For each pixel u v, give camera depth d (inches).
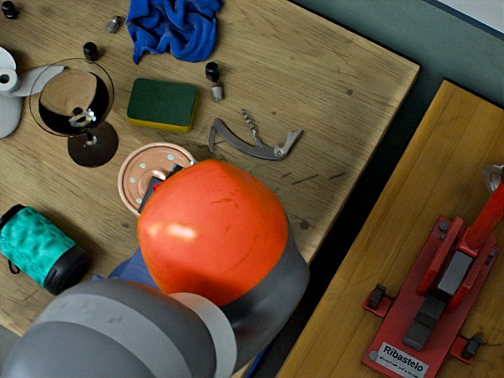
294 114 56.40
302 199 54.61
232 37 58.25
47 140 56.34
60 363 25.47
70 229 54.42
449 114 56.11
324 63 57.47
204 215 30.79
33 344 26.14
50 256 50.72
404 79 56.96
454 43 54.08
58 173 55.60
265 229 31.81
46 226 51.77
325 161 55.34
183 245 30.86
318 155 55.48
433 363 50.57
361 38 57.98
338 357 51.49
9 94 55.84
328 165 55.25
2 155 56.11
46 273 50.70
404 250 53.40
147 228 31.52
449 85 56.75
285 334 87.70
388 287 52.72
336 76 57.15
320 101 56.63
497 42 51.51
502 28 50.08
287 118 56.32
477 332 51.67
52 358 25.59
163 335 27.06
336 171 55.11
